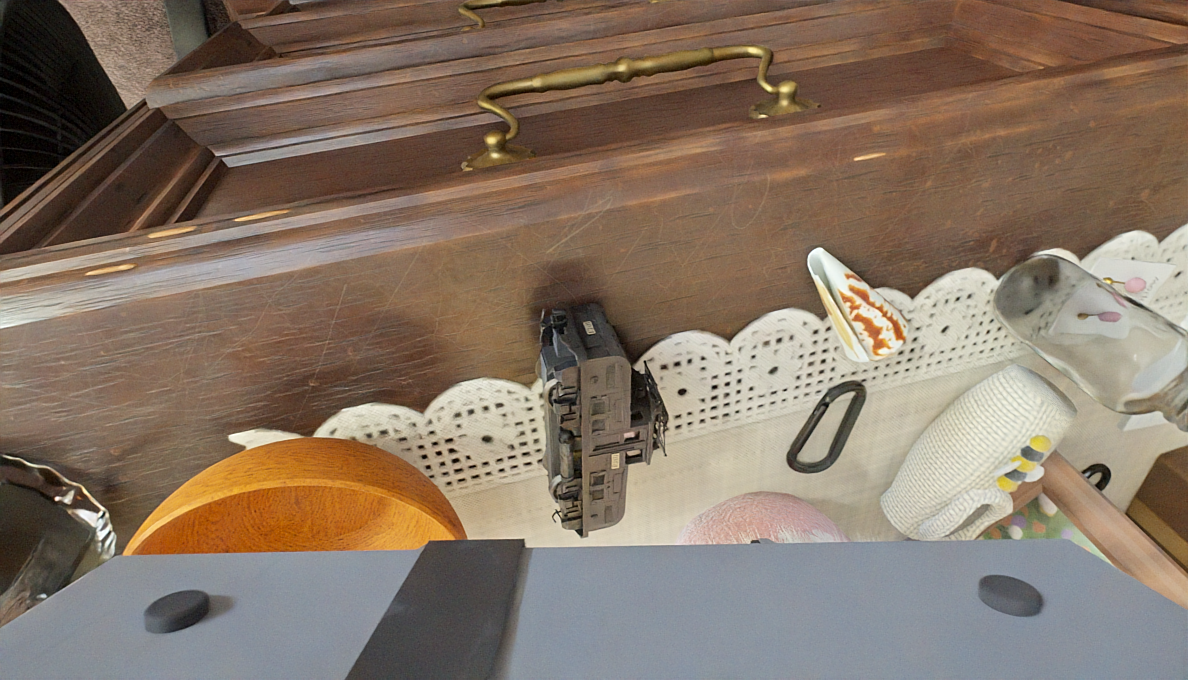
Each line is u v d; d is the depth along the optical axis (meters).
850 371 0.304
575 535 0.324
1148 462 0.425
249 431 0.243
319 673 0.059
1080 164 0.268
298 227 0.215
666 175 0.231
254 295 0.214
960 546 0.083
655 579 0.076
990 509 0.328
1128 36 0.351
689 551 0.083
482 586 0.073
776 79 0.421
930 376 0.321
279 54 0.547
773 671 0.059
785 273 0.263
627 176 0.230
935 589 0.073
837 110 0.247
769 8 0.459
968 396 0.322
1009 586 0.070
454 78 0.411
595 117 0.392
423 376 0.249
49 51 0.528
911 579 0.075
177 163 0.357
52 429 0.223
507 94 0.363
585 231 0.230
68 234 0.269
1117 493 0.439
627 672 0.059
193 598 0.069
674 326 0.265
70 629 0.067
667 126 0.368
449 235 0.220
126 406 0.225
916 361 0.312
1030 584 0.070
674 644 0.063
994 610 0.068
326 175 0.355
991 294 0.299
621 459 0.248
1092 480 0.421
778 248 0.255
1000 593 0.068
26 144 0.549
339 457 0.206
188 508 0.188
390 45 0.420
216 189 0.353
